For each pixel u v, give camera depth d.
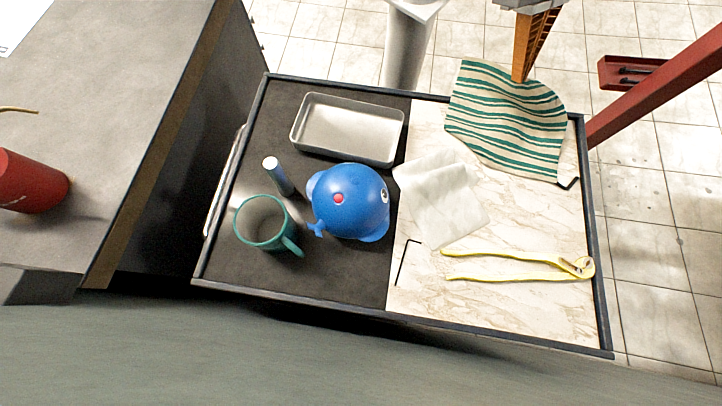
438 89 1.627
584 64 1.690
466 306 0.466
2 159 0.376
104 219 0.432
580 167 0.552
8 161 0.379
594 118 1.049
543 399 0.290
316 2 1.850
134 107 0.498
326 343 0.390
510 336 0.446
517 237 0.505
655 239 1.347
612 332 1.215
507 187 0.536
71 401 0.134
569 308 0.467
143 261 0.528
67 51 0.536
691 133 1.535
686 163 1.477
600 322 0.457
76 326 0.272
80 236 0.423
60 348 0.205
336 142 0.556
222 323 0.411
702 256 1.324
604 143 1.515
